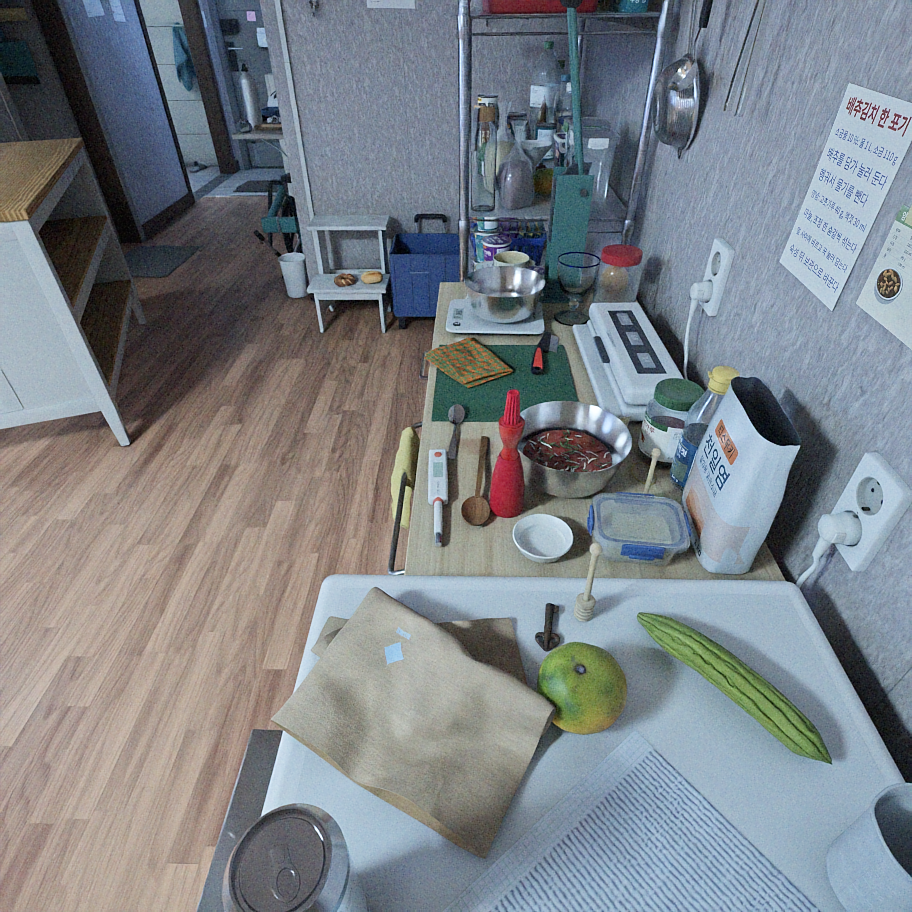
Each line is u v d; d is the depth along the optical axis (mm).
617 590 641
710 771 491
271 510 1997
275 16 2539
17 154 2345
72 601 1702
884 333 600
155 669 1527
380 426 2382
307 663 576
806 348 739
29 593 1727
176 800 1277
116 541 1889
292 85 2691
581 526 816
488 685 502
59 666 1536
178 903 1131
